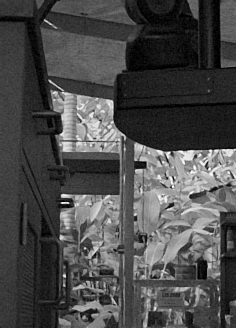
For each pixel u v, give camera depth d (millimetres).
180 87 1761
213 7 1998
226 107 1762
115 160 8559
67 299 1851
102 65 7897
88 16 6825
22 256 1051
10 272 984
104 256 11504
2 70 1022
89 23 6825
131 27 6859
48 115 1182
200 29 1998
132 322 8319
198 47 2004
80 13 6773
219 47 1993
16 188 1001
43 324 1796
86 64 7975
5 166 1004
